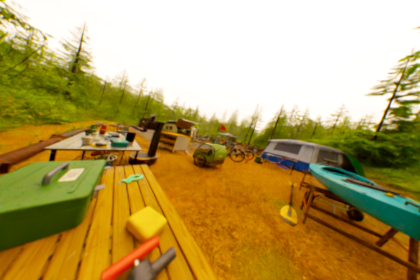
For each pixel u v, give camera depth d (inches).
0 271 7.04
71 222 10.12
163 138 146.85
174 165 90.35
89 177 13.44
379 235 42.12
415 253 31.66
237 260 27.47
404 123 288.40
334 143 381.28
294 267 28.39
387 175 235.83
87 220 11.45
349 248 38.11
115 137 60.52
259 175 109.04
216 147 97.71
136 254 8.45
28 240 8.63
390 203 25.18
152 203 15.74
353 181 39.06
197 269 9.09
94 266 8.10
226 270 24.94
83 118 278.47
